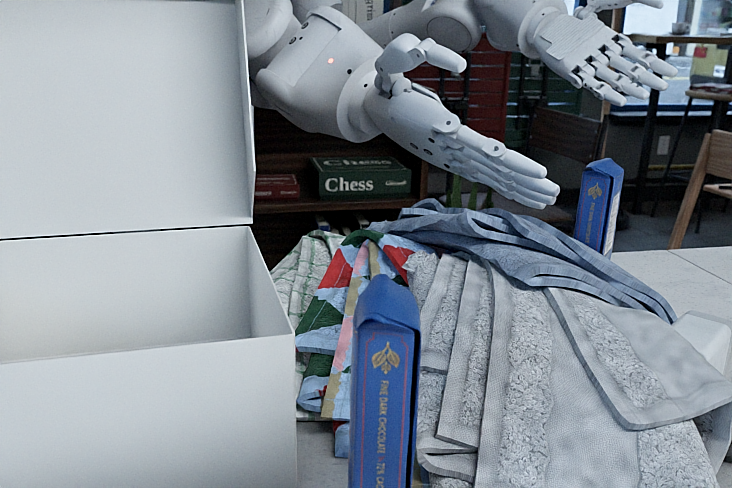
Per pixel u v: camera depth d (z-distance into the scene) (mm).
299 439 349
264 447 300
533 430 301
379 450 237
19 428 266
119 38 415
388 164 1827
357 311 230
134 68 416
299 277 467
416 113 523
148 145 417
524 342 328
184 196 422
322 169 1750
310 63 604
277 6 633
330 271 425
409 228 438
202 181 425
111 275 417
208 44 429
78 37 408
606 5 825
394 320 222
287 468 307
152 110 418
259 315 402
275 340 285
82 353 426
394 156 1963
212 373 282
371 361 228
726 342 371
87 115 408
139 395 276
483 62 3488
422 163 1742
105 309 422
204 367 280
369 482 243
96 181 408
